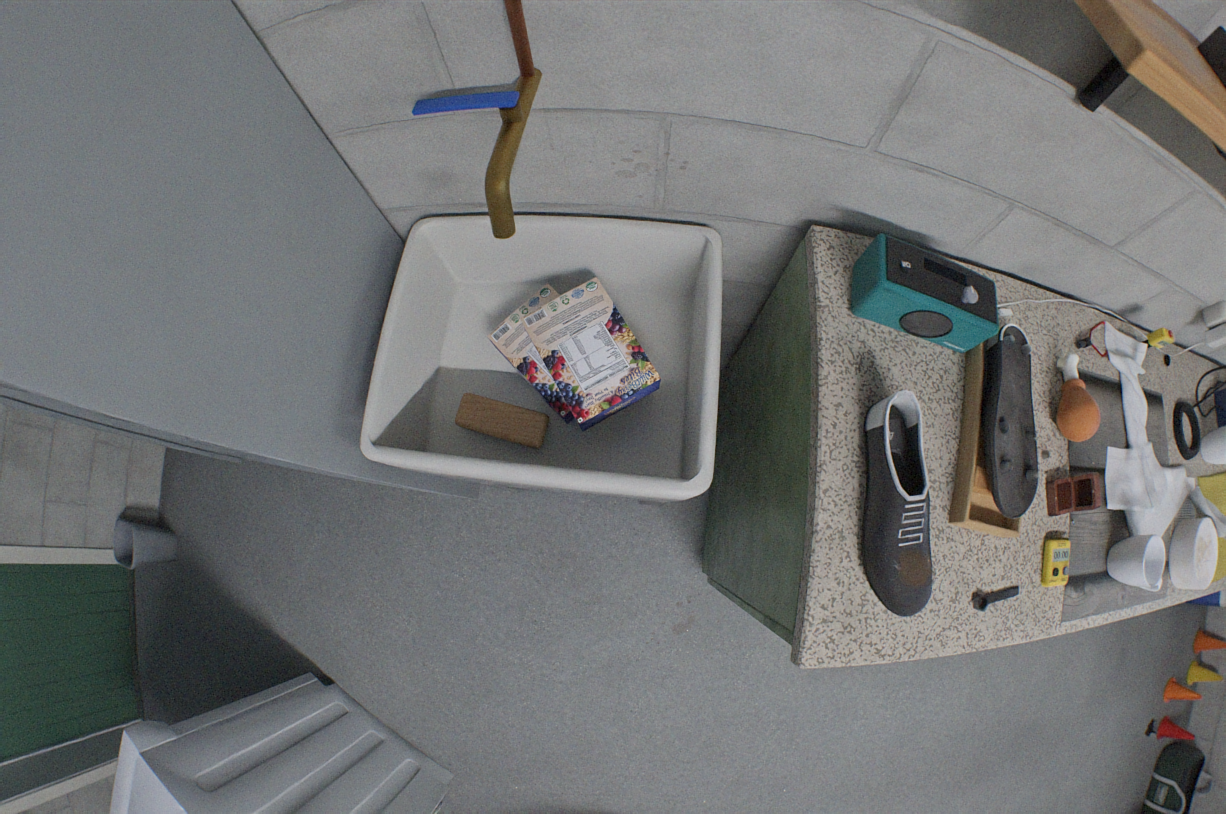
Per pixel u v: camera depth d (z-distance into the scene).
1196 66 0.111
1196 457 0.569
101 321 0.234
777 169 0.577
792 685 1.348
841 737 1.304
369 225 0.686
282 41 0.333
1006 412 0.517
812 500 0.587
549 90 0.474
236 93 0.318
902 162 0.501
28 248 0.145
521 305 0.847
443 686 1.351
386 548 1.436
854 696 1.332
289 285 0.517
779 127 0.497
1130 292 0.568
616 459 0.856
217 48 0.263
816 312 0.625
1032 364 0.607
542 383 0.820
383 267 0.762
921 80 0.363
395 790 1.032
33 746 0.604
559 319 0.778
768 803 1.260
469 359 0.891
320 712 1.135
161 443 1.012
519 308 0.846
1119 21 0.111
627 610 1.404
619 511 1.460
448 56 0.410
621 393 0.755
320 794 0.816
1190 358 0.615
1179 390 0.600
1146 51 0.103
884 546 0.512
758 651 1.374
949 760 1.256
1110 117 0.281
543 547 1.440
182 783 0.521
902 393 0.523
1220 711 0.948
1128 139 0.292
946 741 1.275
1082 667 1.289
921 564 0.498
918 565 0.498
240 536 1.435
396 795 1.012
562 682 1.360
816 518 0.570
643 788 1.283
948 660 1.341
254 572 1.410
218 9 0.238
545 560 1.433
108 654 1.149
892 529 0.507
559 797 1.275
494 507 1.463
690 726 1.328
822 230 0.644
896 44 0.328
